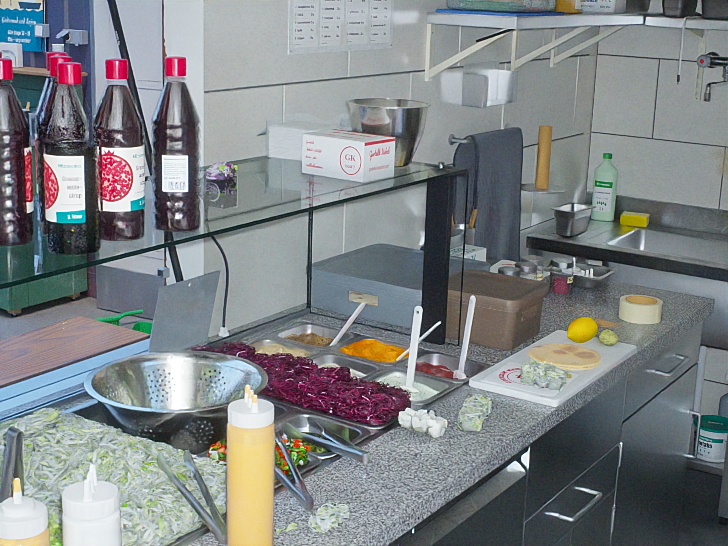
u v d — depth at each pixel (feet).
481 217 12.065
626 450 9.308
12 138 5.614
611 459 9.034
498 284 9.198
